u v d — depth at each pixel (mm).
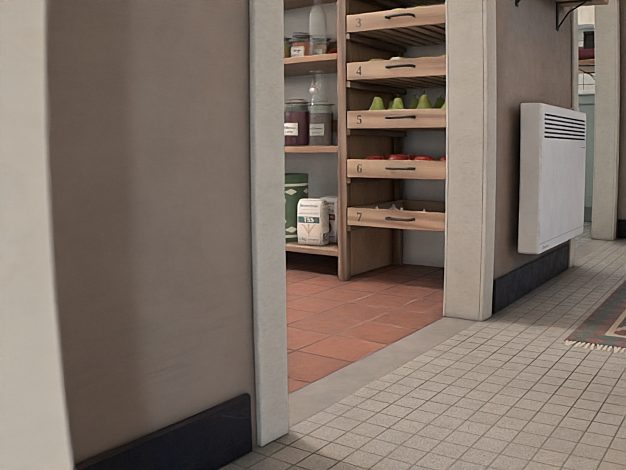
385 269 2590
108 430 806
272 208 1026
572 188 2199
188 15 867
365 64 2221
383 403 1232
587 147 4073
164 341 878
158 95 838
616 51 3198
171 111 858
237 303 994
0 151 300
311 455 1018
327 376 1385
